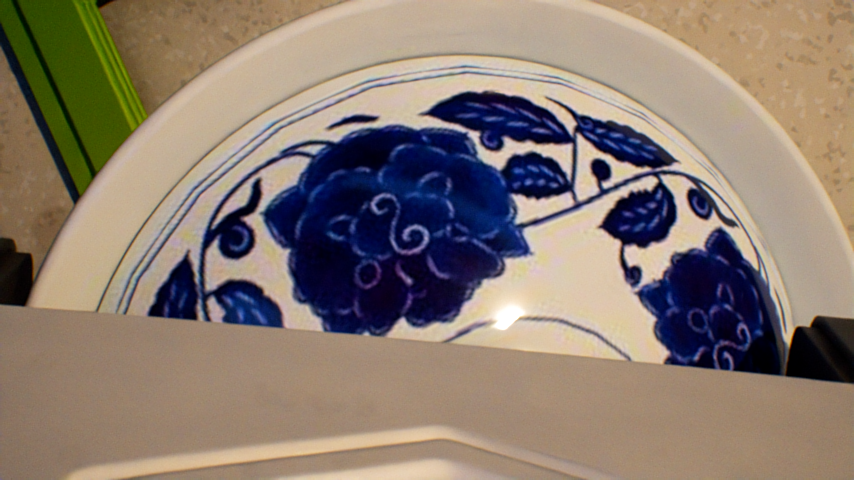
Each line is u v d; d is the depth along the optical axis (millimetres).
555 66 183
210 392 95
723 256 179
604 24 178
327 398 96
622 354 168
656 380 107
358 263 163
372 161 167
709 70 182
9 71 419
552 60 182
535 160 170
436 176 167
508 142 170
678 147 183
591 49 180
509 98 174
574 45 180
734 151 187
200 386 96
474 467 88
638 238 172
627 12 398
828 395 108
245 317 162
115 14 414
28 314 107
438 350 108
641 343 169
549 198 169
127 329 106
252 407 94
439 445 90
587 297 167
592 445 93
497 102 173
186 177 171
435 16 173
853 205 396
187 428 89
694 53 181
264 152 169
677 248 175
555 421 96
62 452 85
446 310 163
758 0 394
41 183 421
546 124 173
